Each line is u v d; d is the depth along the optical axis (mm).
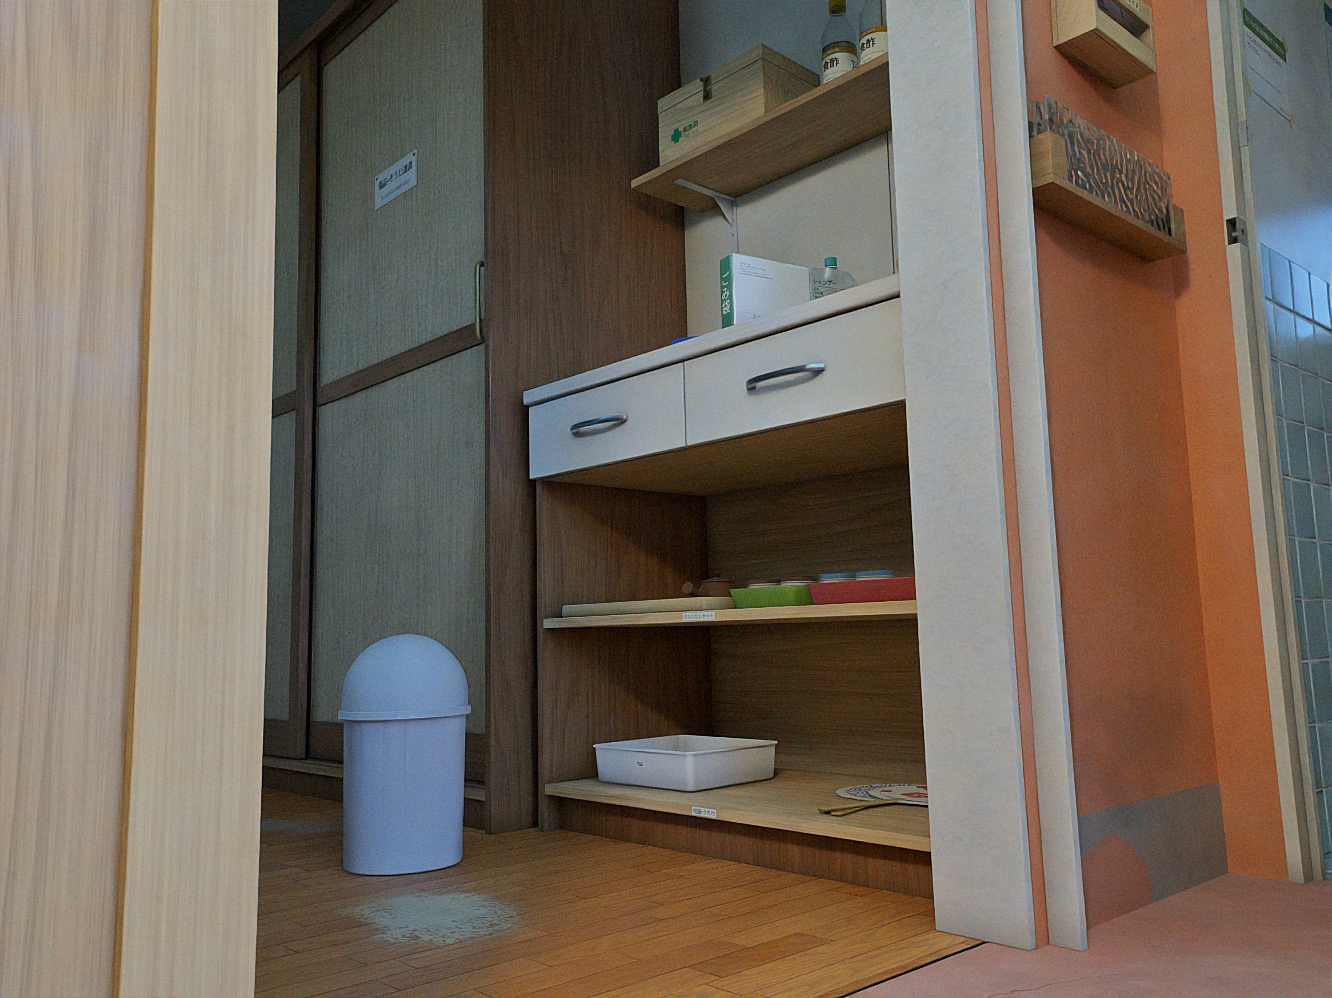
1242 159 1682
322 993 1134
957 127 1364
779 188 2350
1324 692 1793
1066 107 1520
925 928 1318
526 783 2088
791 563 2230
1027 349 1312
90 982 564
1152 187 1574
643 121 2510
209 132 645
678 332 2511
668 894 1519
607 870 1686
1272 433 1621
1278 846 1549
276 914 1473
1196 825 1540
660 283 2489
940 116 1384
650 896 1510
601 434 1962
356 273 2712
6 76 585
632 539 2265
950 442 1337
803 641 2192
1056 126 1386
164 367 611
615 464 1958
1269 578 1576
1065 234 1477
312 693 2721
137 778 579
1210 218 1678
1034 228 1418
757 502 2313
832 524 2158
